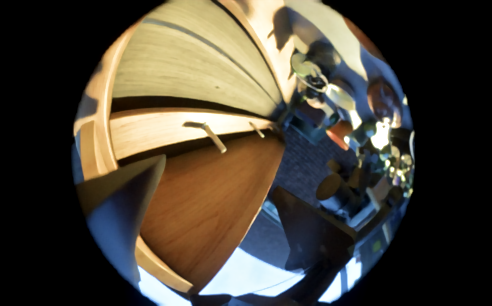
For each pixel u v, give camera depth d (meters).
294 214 0.065
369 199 2.091
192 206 0.135
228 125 0.234
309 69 0.122
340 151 1.177
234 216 0.158
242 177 0.250
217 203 0.163
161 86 0.085
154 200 0.104
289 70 0.246
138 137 0.075
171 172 0.156
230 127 0.248
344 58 0.071
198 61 0.098
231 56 0.128
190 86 0.122
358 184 0.117
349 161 1.118
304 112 0.523
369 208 0.913
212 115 0.166
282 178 1.739
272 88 0.353
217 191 0.182
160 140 0.108
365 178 0.109
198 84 0.131
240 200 0.192
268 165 0.371
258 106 0.378
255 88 0.268
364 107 0.136
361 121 0.201
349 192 0.114
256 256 2.941
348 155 1.113
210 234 0.114
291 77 0.305
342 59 0.078
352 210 0.104
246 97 0.269
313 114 0.501
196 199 0.148
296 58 0.111
